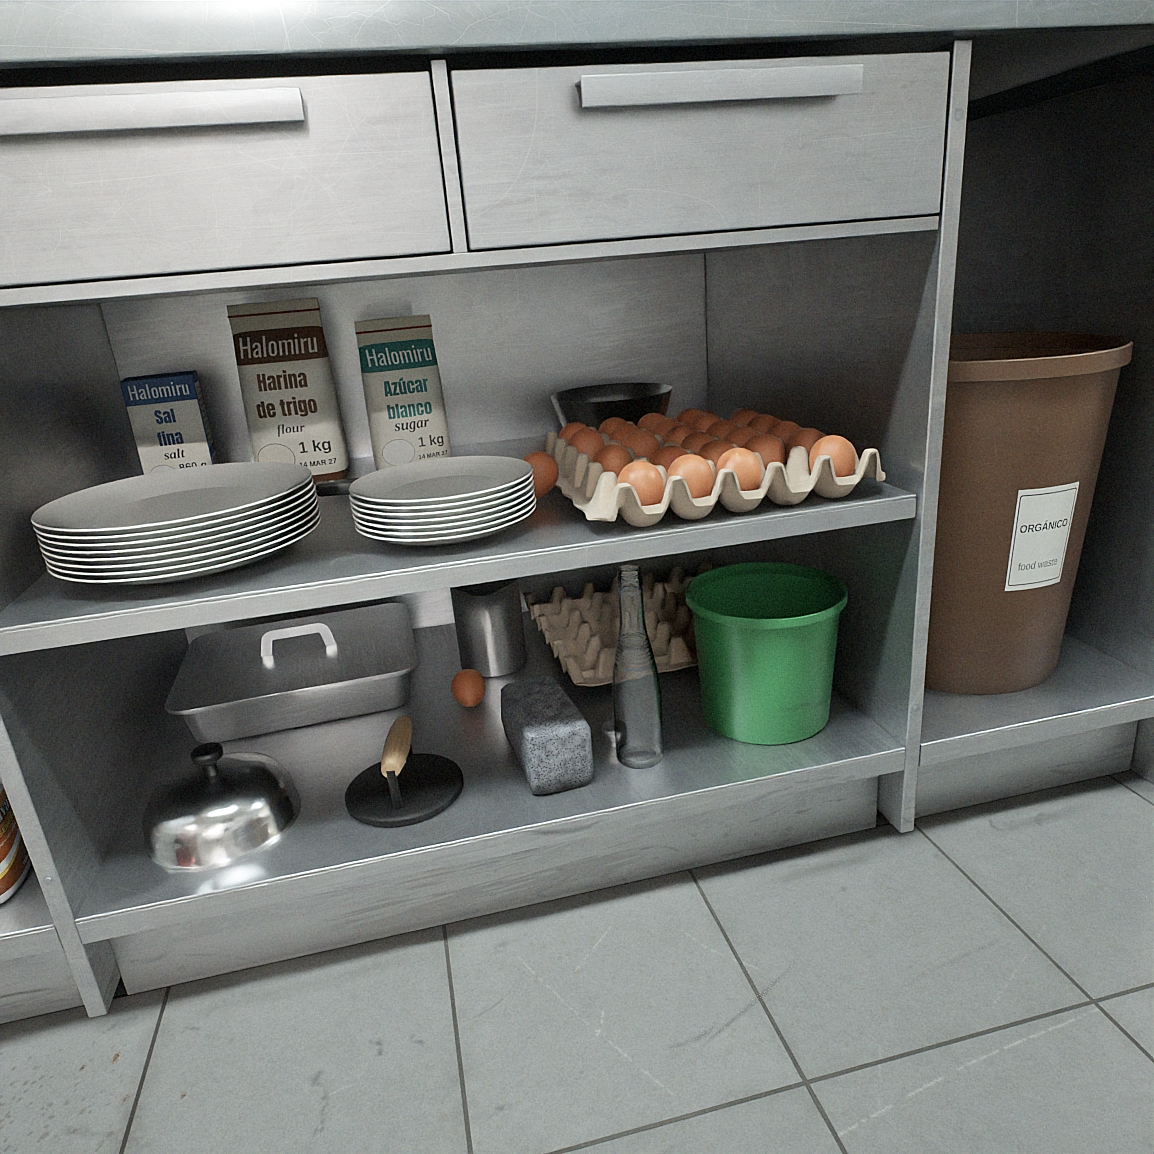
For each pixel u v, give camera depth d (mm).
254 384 1093
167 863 868
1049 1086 729
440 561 792
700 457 842
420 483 907
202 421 1112
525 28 631
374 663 1142
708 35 661
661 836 995
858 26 684
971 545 991
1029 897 938
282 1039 838
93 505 864
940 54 727
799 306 1059
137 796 1002
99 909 819
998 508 966
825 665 978
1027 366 893
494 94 660
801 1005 827
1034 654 1050
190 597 752
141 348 1193
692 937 922
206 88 617
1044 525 974
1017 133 1163
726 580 1089
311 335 1108
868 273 903
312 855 871
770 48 834
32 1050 850
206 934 901
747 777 940
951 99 742
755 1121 720
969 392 926
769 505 880
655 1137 714
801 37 683
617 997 854
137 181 626
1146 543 1059
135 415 1087
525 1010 848
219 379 1229
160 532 730
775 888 982
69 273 635
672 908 965
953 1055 764
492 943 937
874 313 903
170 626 747
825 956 882
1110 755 1119
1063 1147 680
